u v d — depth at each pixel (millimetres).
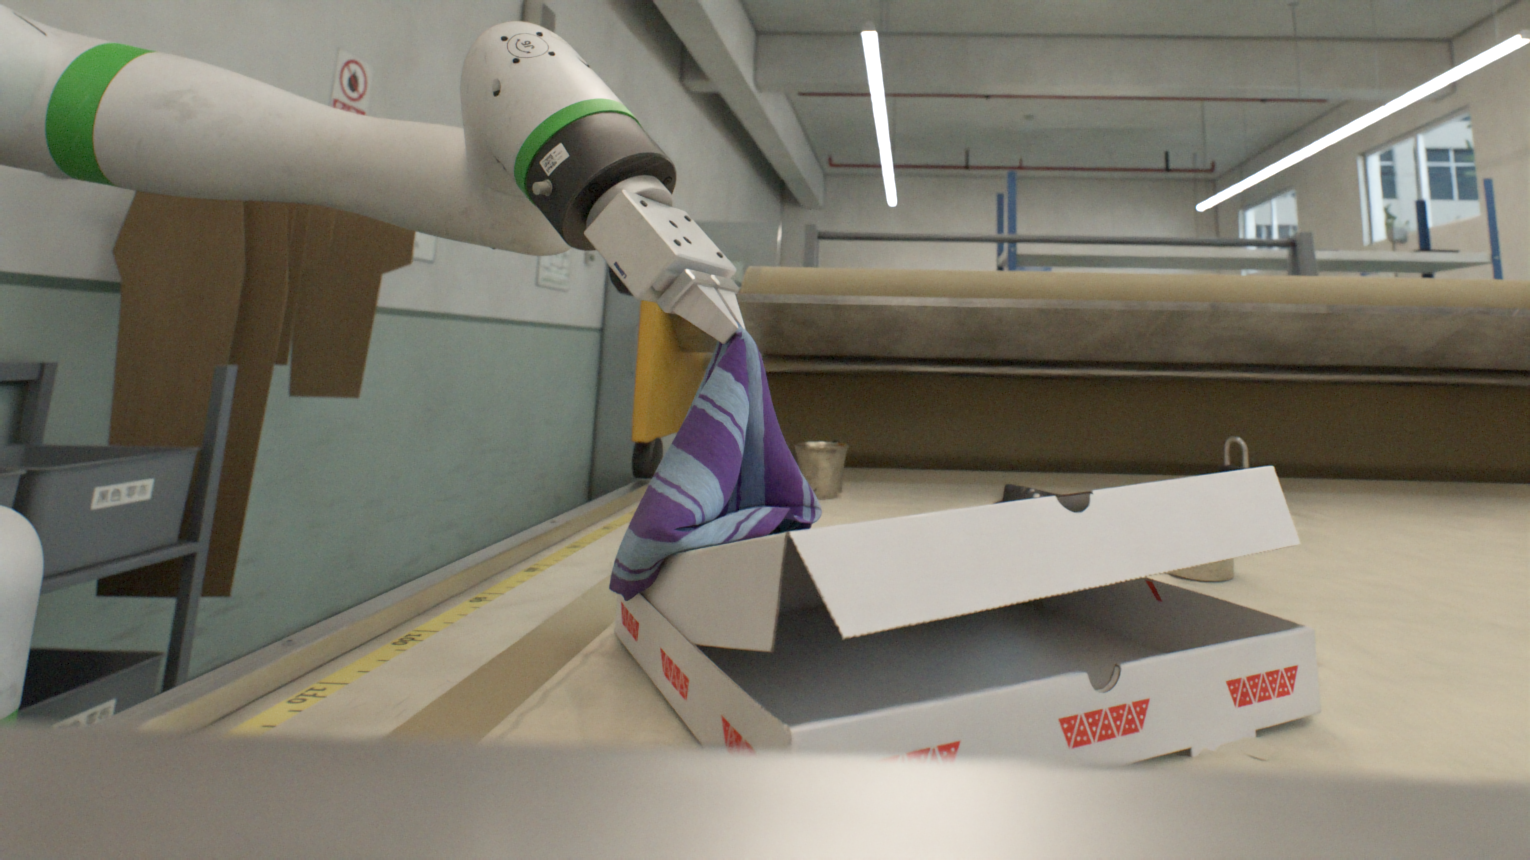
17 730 108
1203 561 453
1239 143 10878
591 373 5481
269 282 2222
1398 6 6632
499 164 705
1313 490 1392
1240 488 500
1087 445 1515
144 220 2139
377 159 745
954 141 11112
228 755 104
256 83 760
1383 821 95
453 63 3784
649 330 1241
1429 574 838
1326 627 661
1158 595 597
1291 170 10352
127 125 702
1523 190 6373
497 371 4233
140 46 2256
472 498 4006
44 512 1570
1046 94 7579
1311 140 9833
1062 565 416
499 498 4270
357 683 520
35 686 1823
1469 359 1326
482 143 694
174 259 2119
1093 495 452
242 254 2115
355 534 3163
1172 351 1338
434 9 3626
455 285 3832
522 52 677
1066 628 633
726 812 95
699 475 533
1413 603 734
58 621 2067
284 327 2428
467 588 725
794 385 1550
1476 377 1485
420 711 476
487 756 104
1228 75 7284
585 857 88
